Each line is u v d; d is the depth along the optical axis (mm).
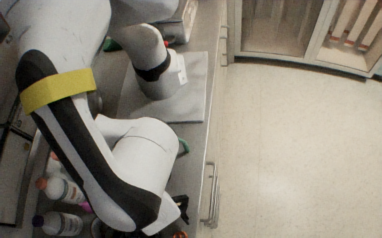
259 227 1485
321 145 1524
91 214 670
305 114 1576
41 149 616
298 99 1602
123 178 238
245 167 1560
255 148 1575
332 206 1448
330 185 1472
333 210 1443
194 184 648
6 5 95
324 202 1459
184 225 632
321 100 1581
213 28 745
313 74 1627
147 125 297
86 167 206
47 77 137
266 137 1579
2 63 377
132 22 390
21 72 132
